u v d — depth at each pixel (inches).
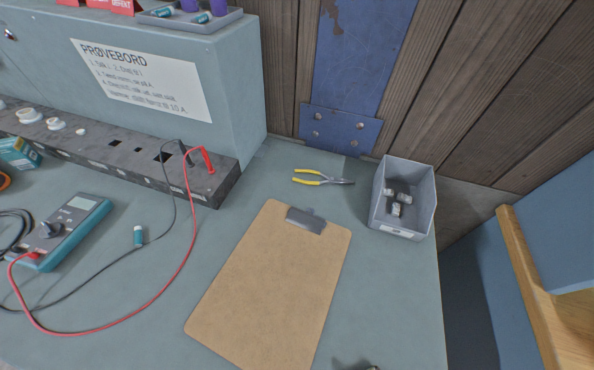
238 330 14.78
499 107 18.36
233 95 18.06
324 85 21.52
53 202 20.70
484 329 23.36
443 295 31.69
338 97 21.96
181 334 14.61
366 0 15.92
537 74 16.07
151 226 19.54
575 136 18.12
